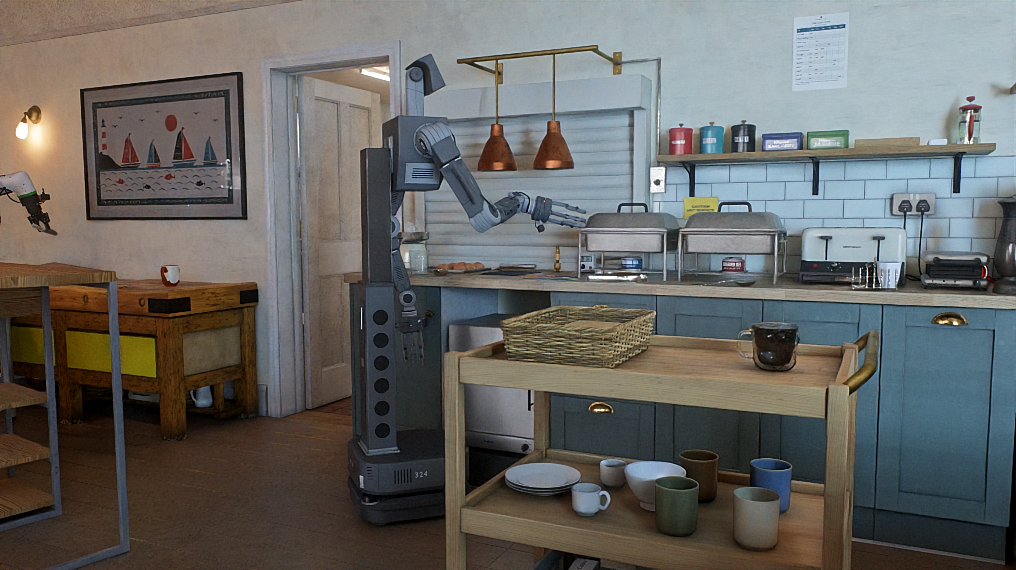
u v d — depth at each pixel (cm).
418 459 297.1
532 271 372.2
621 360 162.4
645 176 350.2
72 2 511.7
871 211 319.3
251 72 452.6
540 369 151.1
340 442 412.0
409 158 292.5
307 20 432.6
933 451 266.1
